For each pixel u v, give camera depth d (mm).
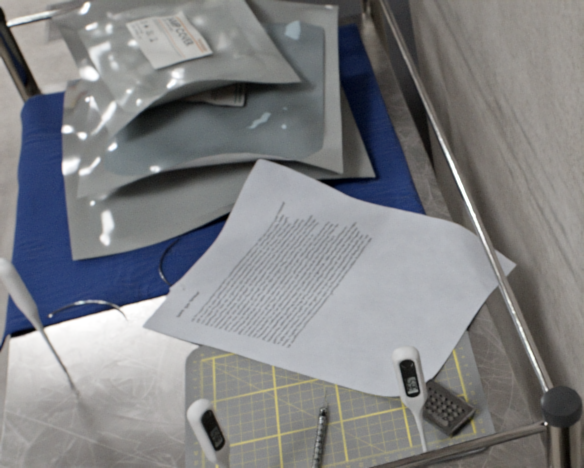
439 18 1148
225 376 821
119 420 804
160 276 917
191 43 993
